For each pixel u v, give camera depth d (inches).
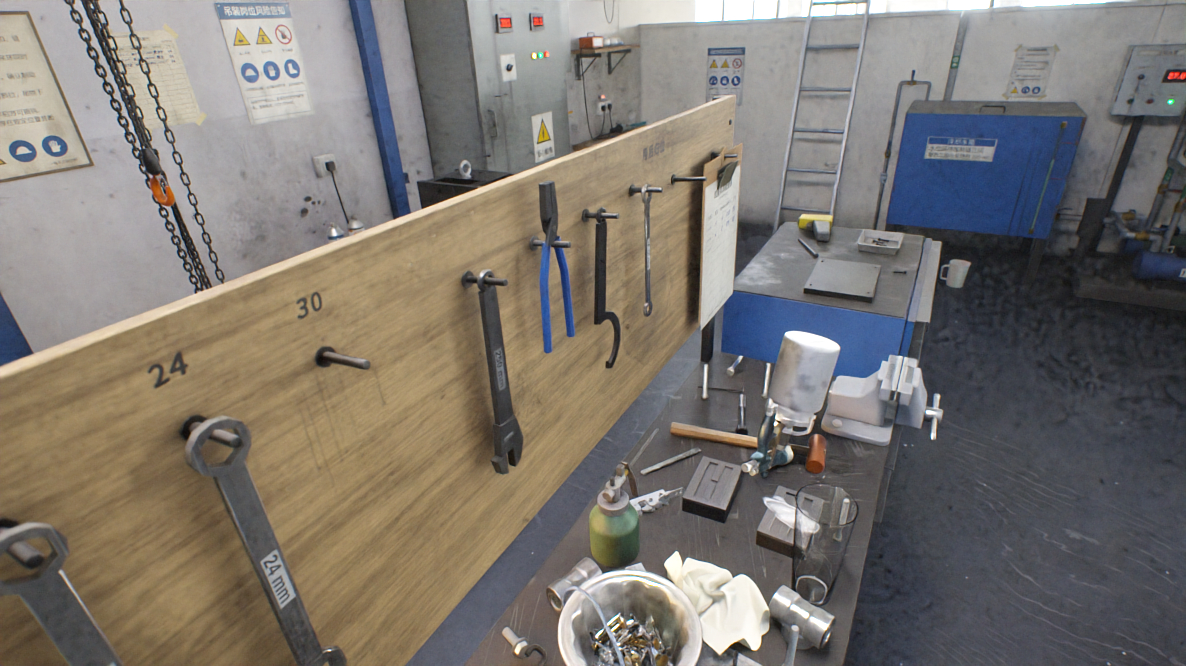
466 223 23.42
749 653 31.92
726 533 39.37
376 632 23.49
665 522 40.47
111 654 13.96
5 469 12.50
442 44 111.99
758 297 60.38
